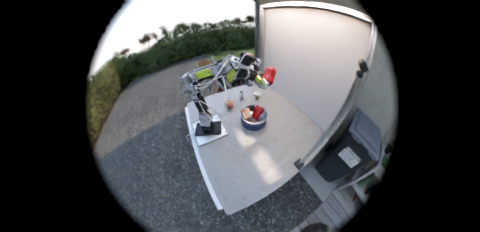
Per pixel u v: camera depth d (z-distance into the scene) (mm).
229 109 1033
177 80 3651
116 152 1250
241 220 839
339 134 1344
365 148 499
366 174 499
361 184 560
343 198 735
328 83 641
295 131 813
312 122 870
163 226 561
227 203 448
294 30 708
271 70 628
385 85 464
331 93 642
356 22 247
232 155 689
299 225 667
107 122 1910
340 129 1316
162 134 1825
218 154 693
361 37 273
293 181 1193
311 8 466
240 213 917
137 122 2030
